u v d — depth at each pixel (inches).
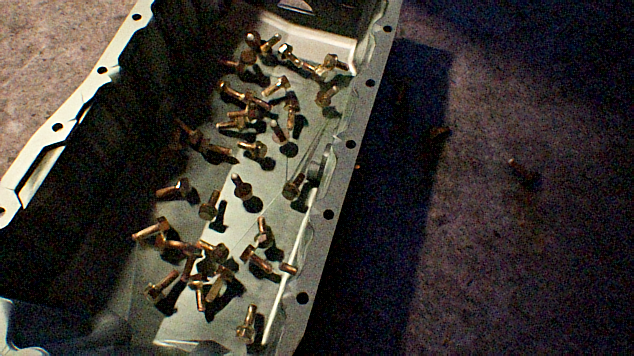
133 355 14.03
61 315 13.77
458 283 16.76
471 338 15.95
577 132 19.71
